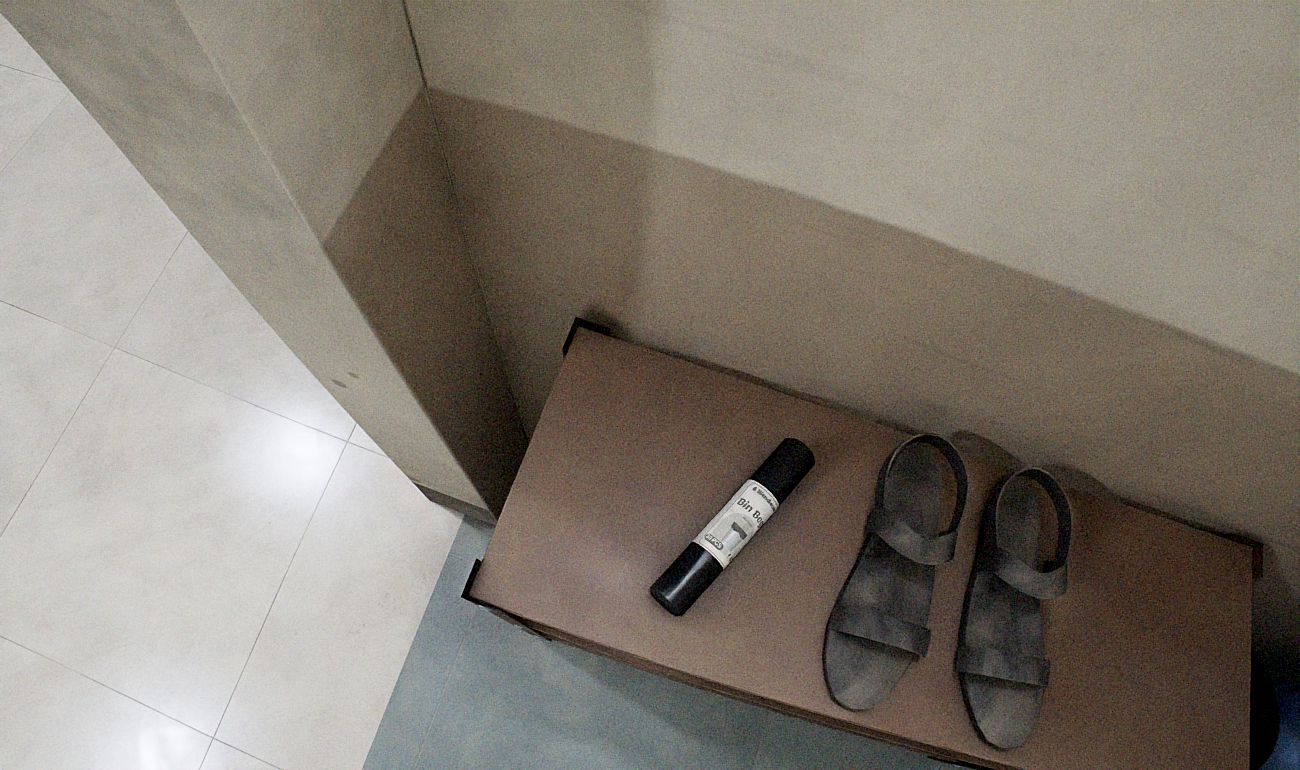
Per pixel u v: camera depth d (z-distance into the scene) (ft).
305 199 1.456
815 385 2.575
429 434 2.890
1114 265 1.543
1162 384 1.865
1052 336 1.859
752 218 1.857
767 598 2.280
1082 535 2.414
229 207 1.559
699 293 2.274
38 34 1.148
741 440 2.480
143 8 0.996
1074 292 1.674
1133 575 2.365
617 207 2.004
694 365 2.576
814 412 2.536
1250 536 2.500
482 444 3.509
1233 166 1.199
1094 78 1.161
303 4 1.223
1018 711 2.114
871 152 1.516
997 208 1.528
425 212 2.059
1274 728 2.891
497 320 2.971
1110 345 1.801
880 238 1.757
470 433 3.247
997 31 1.156
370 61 1.509
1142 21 1.038
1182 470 2.238
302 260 1.698
